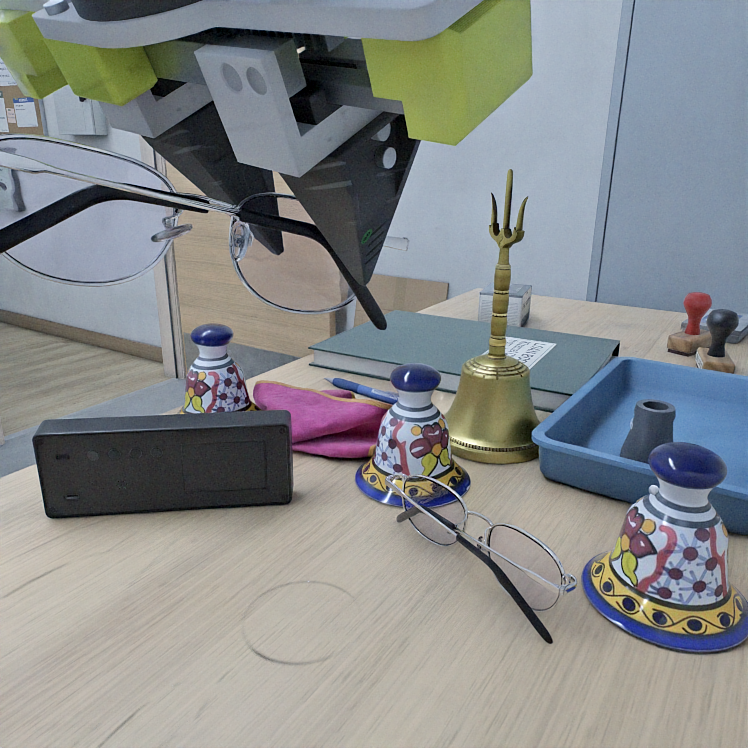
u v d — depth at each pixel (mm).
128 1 137
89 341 3940
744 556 391
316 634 325
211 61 143
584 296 2255
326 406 530
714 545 319
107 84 160
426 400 448
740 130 988
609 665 307
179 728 272
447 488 387
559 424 502
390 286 2656
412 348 722
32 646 316
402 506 438
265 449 427
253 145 155
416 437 440
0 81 3701
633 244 1114
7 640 320
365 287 220
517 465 501
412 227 2545
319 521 423
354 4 115
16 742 266
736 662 310
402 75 126
